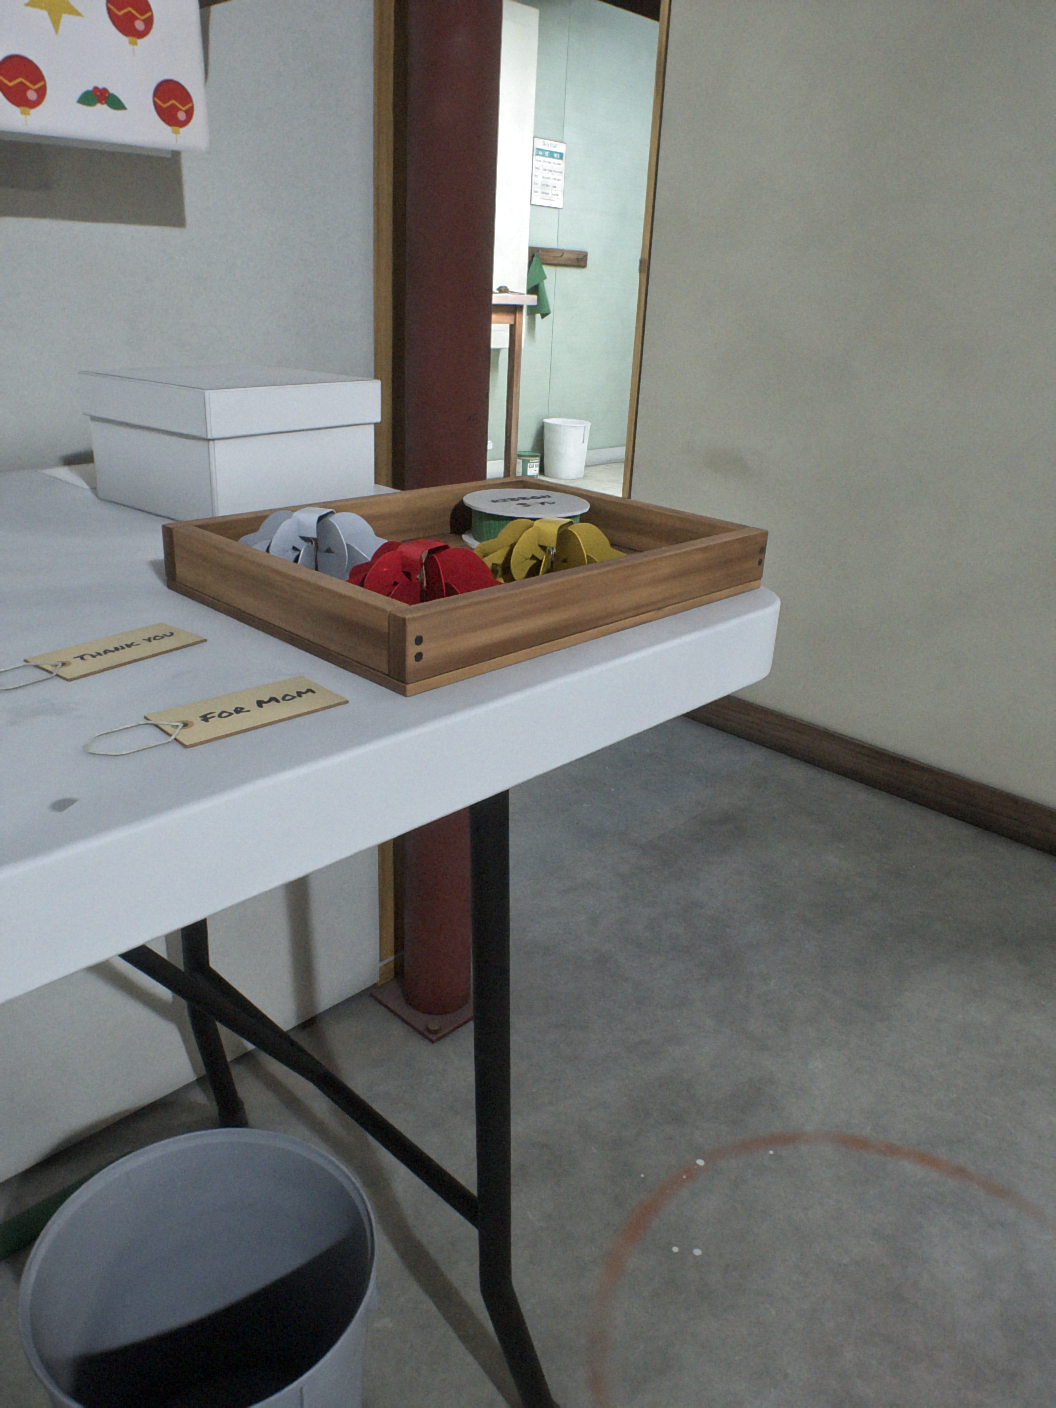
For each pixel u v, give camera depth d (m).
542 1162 1.123
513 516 0.613
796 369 1.939
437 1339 0.922
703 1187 1.101
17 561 0.573
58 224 0.807
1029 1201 1.098
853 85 1.727
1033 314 1.628
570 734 0.462
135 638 0.461
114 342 0.870
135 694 0.405
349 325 1.038
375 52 0.963
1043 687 1.768
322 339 1.020
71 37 0.675
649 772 2.052
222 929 1.156
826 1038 1.337
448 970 1.306
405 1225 1.036
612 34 4.685
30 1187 1.047
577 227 4.905
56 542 0.616
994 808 1.872
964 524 1.793
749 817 1.897
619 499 0.646
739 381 2.030
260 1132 0.799
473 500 0.634
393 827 0.396
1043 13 1.503
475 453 1.065
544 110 4.533
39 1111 1.047
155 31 0.714
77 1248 0.732
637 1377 0.897
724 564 0.562
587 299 5.107
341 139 0.966
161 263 0.878
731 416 2.063
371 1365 0.895
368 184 1.003
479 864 0.621
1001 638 1.798
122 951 0.322
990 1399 0.888
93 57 0.689
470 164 0.950
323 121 0.947
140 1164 0.771
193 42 0.736
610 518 0.650
